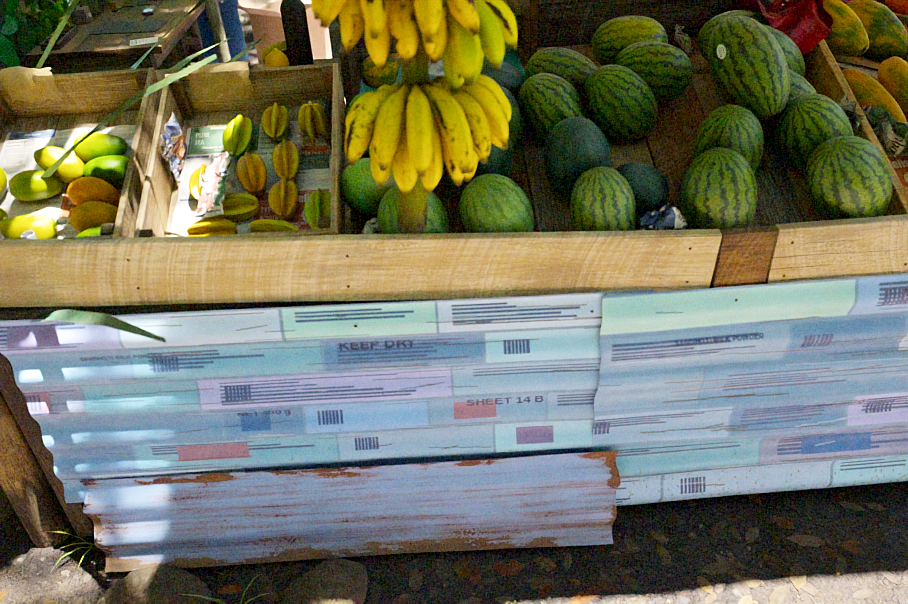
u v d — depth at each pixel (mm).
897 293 1599
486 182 1509
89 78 1756
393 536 1827
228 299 1557
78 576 1846
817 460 1837
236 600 1774
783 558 1801
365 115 1239
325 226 1500
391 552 1828
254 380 1639
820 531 1858
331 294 1560
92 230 1547
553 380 1675
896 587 1726
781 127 1619
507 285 1562
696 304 1586
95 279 1516
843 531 1855
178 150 1710
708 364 1675
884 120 1712
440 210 1535
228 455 1738
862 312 1633
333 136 1638
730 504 1937
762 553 1815
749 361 1679
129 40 2851
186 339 1564
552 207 1692
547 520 1806
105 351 1580
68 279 1514
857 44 1888
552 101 1670
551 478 1769
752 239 1518
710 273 1563
